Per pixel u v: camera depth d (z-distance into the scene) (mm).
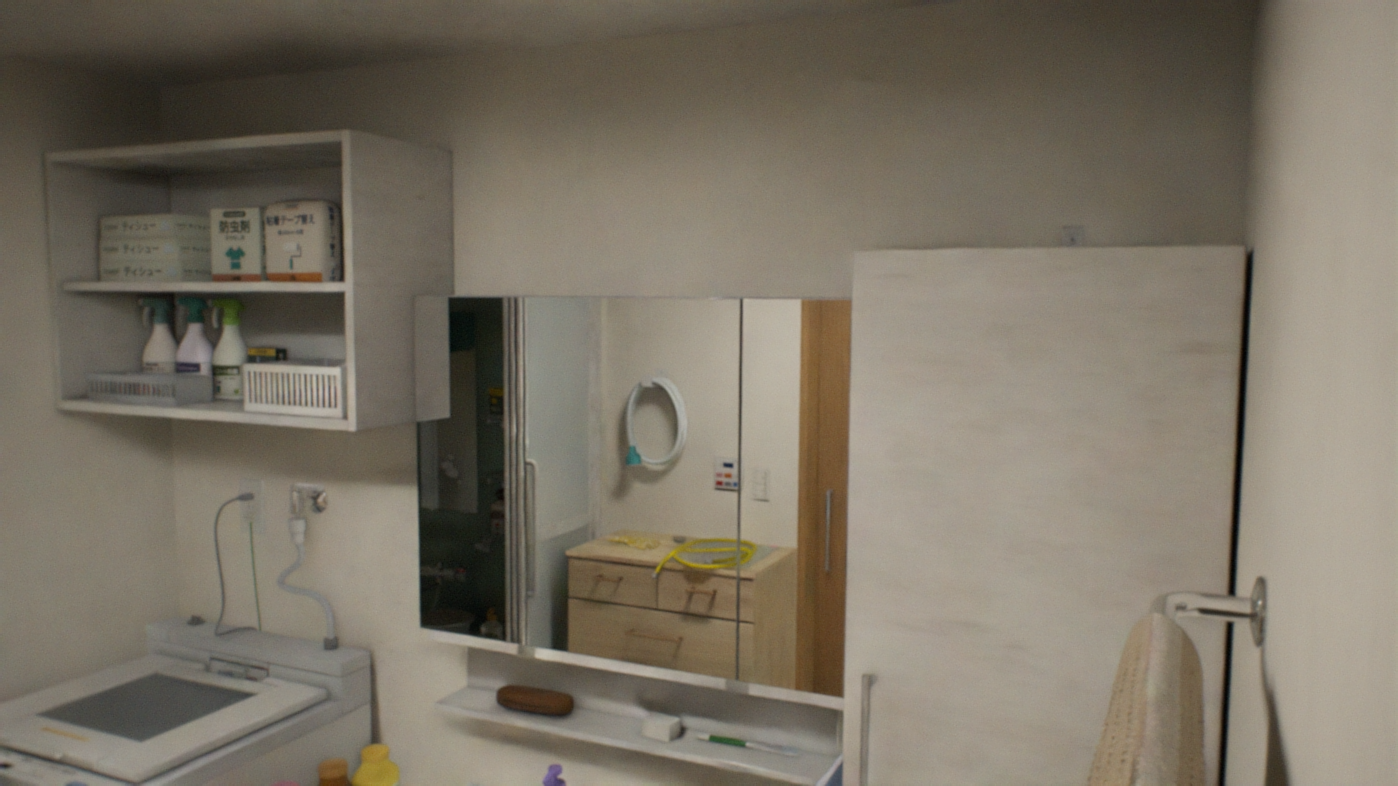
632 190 1934
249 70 2219
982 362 1306
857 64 1746
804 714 1868
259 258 2145
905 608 1370
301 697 2125
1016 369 1289
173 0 1700
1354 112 414
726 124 1849
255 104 2294
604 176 1956
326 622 2326
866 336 1363
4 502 2136
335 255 2084
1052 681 1301
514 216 2044
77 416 2268
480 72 2050
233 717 2021
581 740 2073
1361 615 339
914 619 1366
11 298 2131
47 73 2176
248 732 1994
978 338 1305
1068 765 1300
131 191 2327
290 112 2255
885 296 1349
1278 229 808
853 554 1393
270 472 2360
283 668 2231
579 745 2076
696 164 1878
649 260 1931
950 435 1329
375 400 1925
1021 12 1634
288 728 2043
